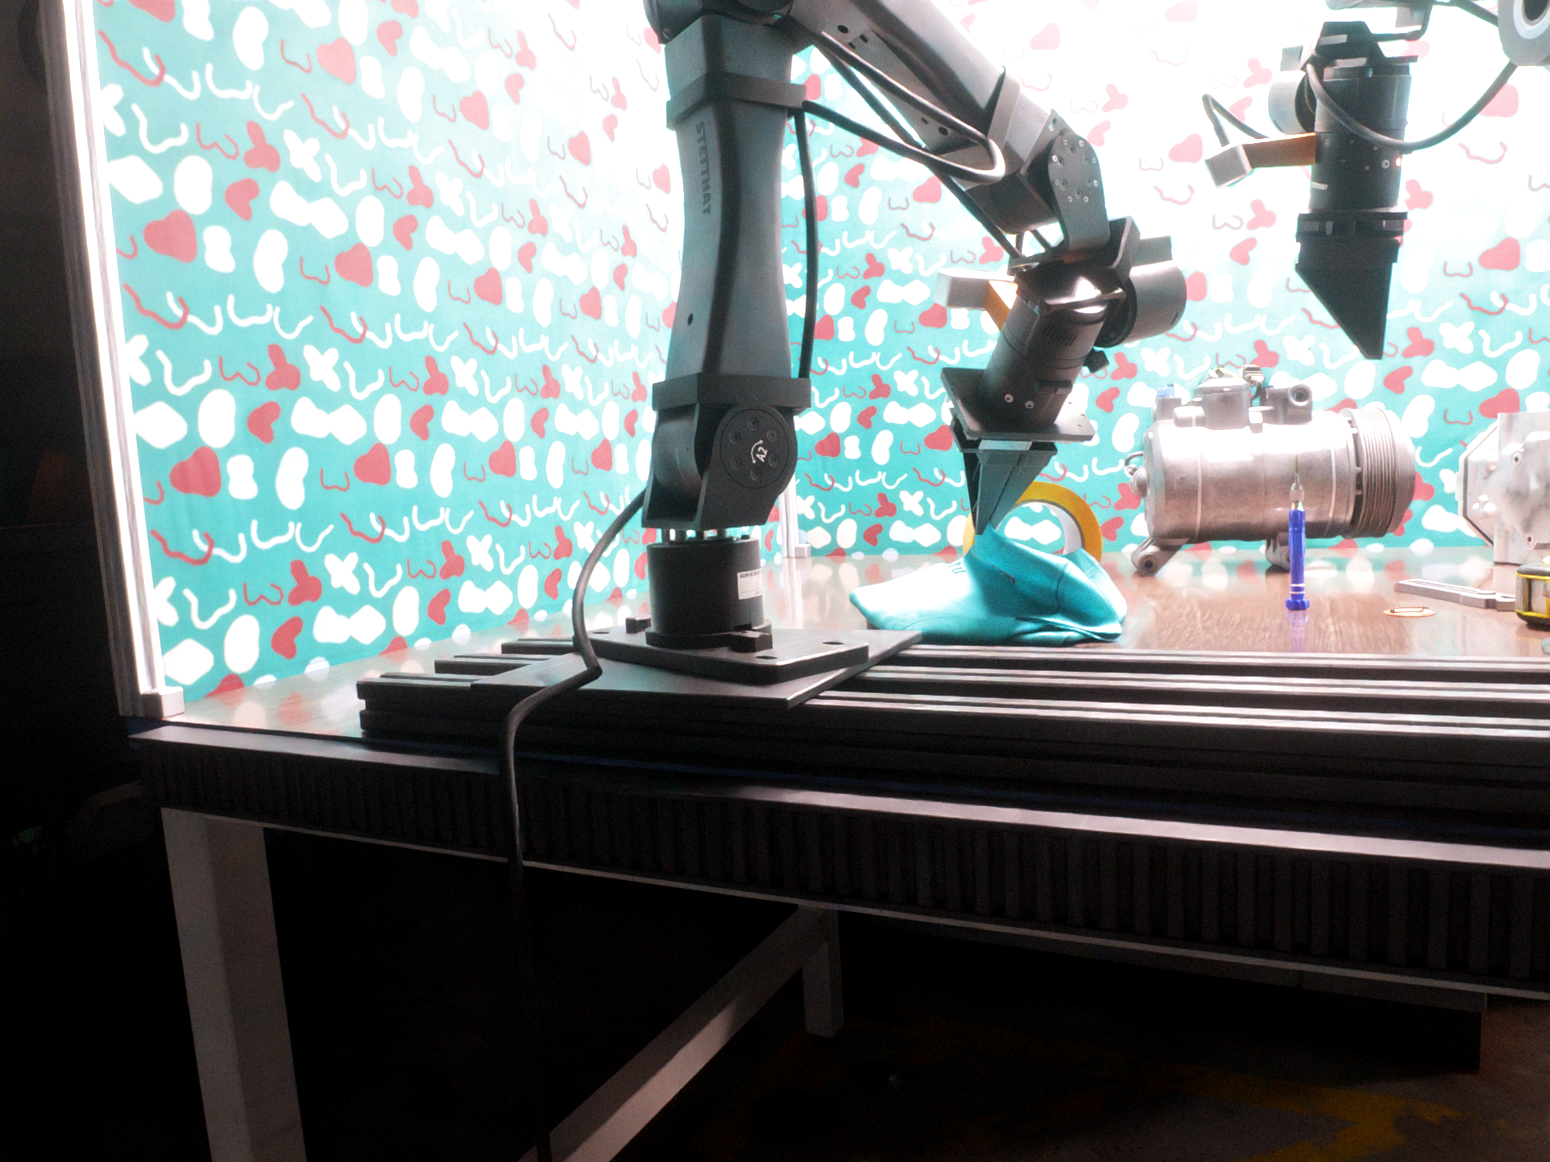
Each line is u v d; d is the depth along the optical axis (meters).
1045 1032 1.681
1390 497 1.082
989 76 0.670
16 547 1.656
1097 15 1.367
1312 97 0.803
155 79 0.752
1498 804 0.396
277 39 0.842
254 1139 0.758
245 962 0.754
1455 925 0.373
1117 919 0.423
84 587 1.769
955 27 0.654
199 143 0.783
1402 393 1.274
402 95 0.960
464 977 1.984
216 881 0.735
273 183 0.841
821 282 1.576
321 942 1.674
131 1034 1.412
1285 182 1.299
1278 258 1.314
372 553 0.932
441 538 1.006
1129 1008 1.716
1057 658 0.594
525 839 0.550
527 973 0.516
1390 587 0.980
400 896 2.392
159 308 0.757
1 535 1.637
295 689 0.799
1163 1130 1.417
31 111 2.238
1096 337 0.748
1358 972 0.423
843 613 1.023
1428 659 0.531
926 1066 1.608
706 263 0.600
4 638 1.659
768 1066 1.634
